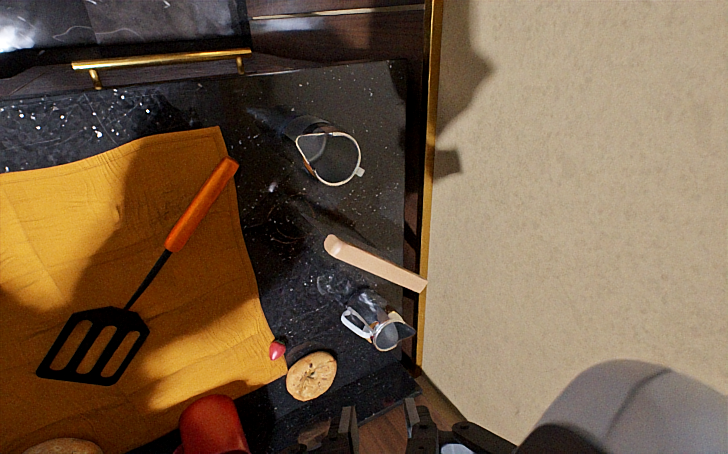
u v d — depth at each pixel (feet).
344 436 0.618
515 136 1.388
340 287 1.971
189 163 1.362
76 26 3.247
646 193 1.062
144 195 1.335
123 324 1.479
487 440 0.540
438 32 1.548
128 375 1.599
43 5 3.099
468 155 1.622
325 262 1.854
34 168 1.158
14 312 1.294
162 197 1.366
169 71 2.223
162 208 1.382
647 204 1.067
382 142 1.720
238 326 1.763
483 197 1.614
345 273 1.947
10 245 1.209
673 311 1.086
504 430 1.943
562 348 1.471
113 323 1.460
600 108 1.105
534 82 1.263
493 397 1.947
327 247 1.406
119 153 1.246
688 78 0.912
